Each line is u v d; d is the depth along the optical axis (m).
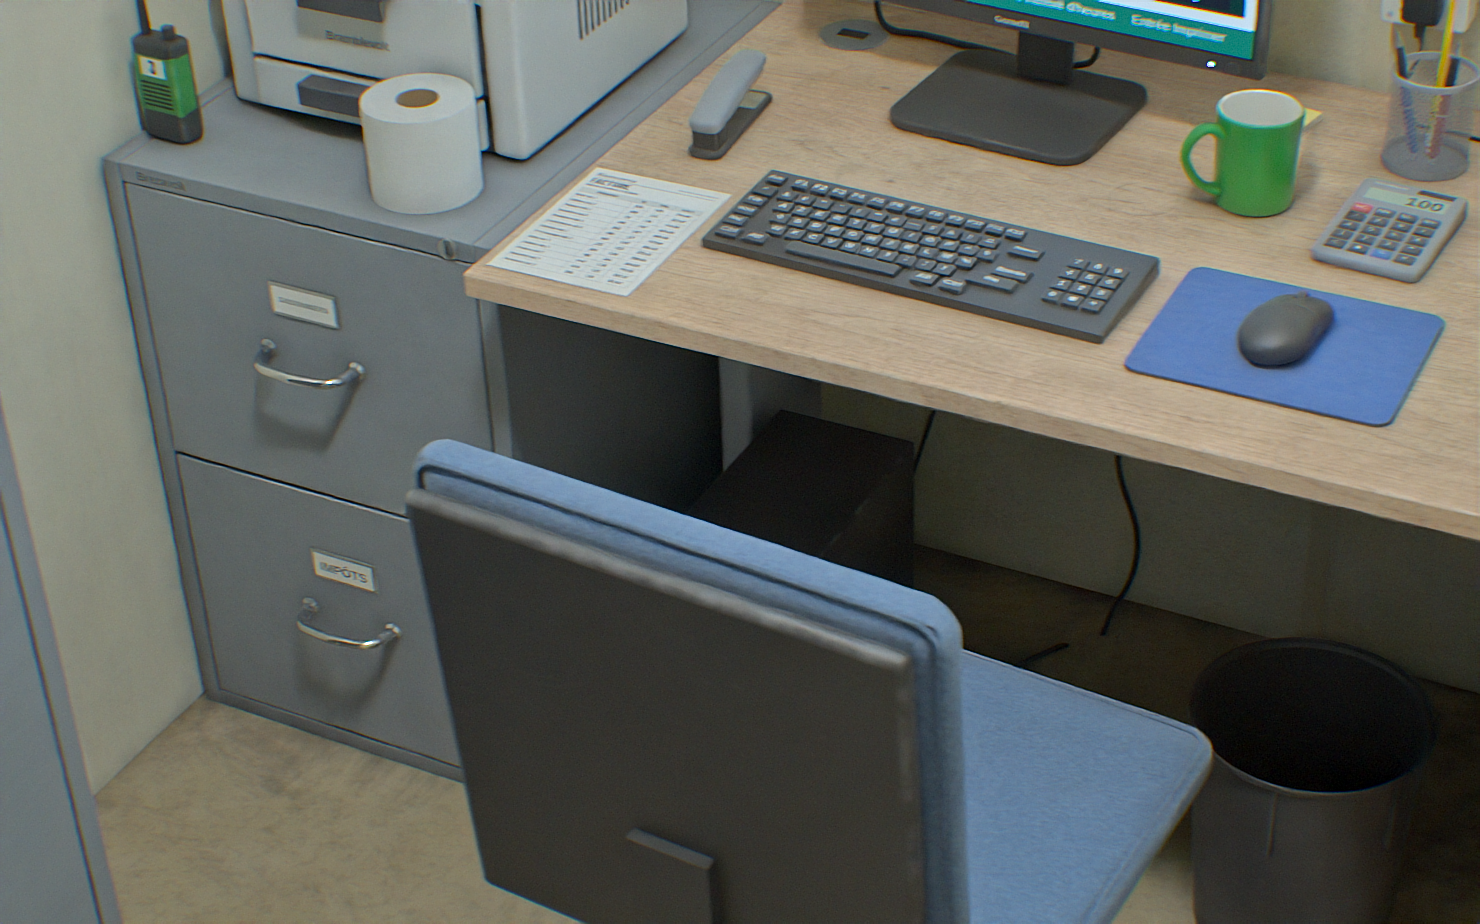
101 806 2.834
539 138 2.548
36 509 2.643
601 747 1.821
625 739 1.800
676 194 2.439
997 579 3.131
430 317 2.490
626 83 2.696
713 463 2.980
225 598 2.871
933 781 1.693
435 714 2.804
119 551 2.786
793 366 2.203
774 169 2.478
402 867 2.736
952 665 1.628
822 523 2.637
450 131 2.431
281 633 2.857
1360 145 2.481
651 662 1.731
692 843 1.831
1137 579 3.065
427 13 2.479
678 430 2.872
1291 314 2.138
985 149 2.499
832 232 2.333
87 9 2.534
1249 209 2.360
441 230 2.439
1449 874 2.675
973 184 2.439
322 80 2.577
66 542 2.700
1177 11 2.393
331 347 2.577
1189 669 2.973
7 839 2.141
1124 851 2.066
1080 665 2.986
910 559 2.836
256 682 2.925
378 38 2.525
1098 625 3.048
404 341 2.524
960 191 2.428
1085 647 3.014
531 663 1.807
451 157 2.445
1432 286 2.252
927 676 1.635
